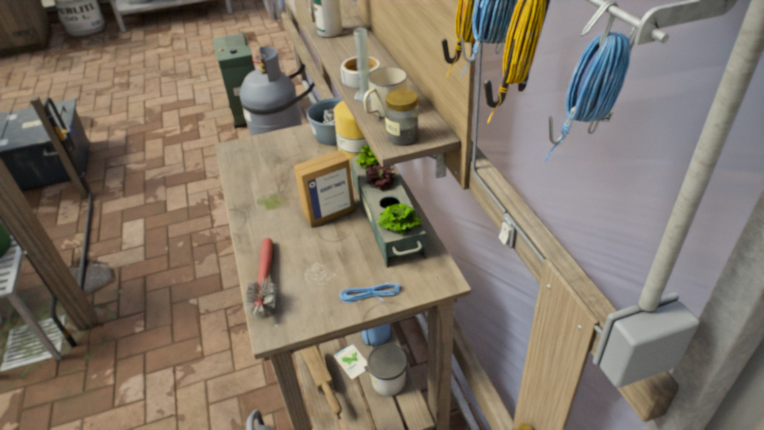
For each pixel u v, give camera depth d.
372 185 1.430
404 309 1.228
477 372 1.498
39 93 3.968
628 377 0.638
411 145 1.108
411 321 2.250
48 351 2.149
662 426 0.784
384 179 1.405
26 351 2.235
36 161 2.983
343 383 1.776
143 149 3.335
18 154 2.926
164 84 3.974
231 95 3.301
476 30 0.738
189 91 3.870
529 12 0.642
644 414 0.758
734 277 0.593
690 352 0.689
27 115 3.142
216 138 3.385
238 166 1.678
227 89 3.271
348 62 1.330
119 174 3.148
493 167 1.108
